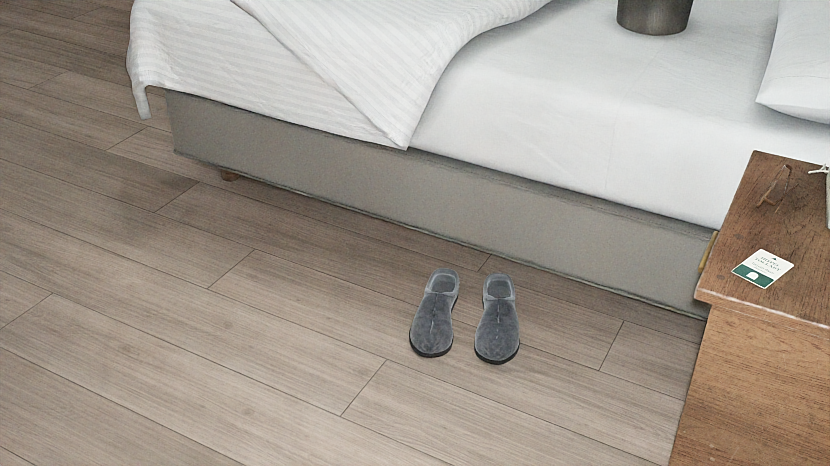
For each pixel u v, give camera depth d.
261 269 2.105
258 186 2.438
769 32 1.979
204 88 2.142
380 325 1.932
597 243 1.840
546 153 1.789
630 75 1.769
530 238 1.922
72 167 2.516
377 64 1.807
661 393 1.761
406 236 2.233
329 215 2.314
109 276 2.073
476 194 1.935
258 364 1.820
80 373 1.791
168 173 2.493
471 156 1.891
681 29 1.965
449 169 1.932
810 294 1.165
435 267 2.120
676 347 1.881
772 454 1.264
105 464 1.589
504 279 2.014
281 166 2.202
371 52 1.811
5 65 3.141
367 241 2.212
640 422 1.692
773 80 1.554
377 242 2.208
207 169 2.516
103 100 2.901
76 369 1.801
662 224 1.746
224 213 2.316
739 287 1.176
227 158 2.289
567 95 1.715
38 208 2.326
